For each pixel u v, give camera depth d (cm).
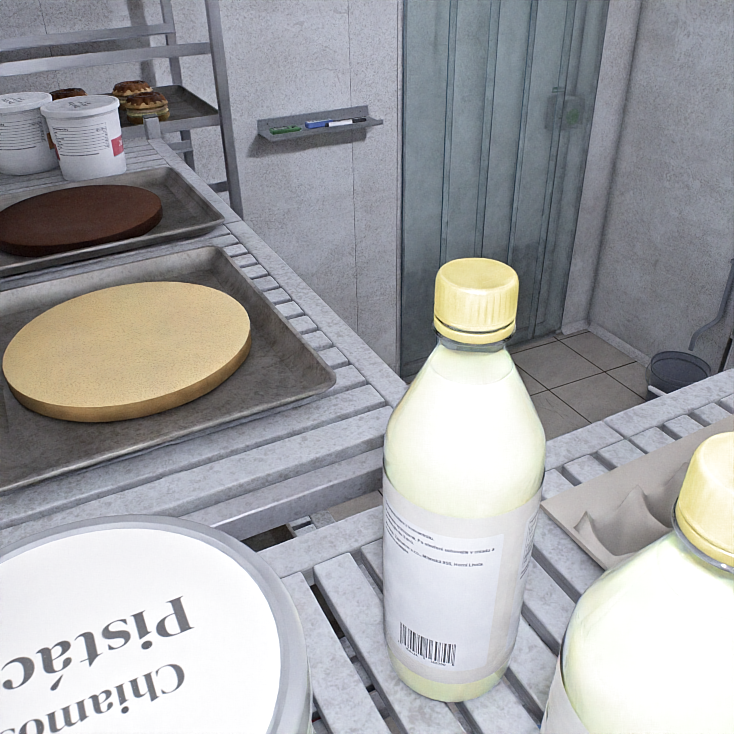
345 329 72.8
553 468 54.3
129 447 53.6
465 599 32.5
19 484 50.4
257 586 24.1
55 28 171.8
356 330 265.5
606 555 43.3
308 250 238.4
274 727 19.8
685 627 19.0
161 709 20.3
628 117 272.1
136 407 59.2
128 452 53.7
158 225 98.3
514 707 37.7
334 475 55.0
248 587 24.1
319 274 245.3
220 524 50.9
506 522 30.1
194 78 193.5
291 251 235.5
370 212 242.4
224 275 82.7
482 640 34.6
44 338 67.7
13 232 91.7
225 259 83.6
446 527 30.0
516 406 28.9
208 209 98.9
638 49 258.6
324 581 45.3
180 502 51.7
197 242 93.3
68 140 112.0
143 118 138.1
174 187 111.2
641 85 262.1
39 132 118.7
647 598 20.0
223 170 210.6
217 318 70.5
